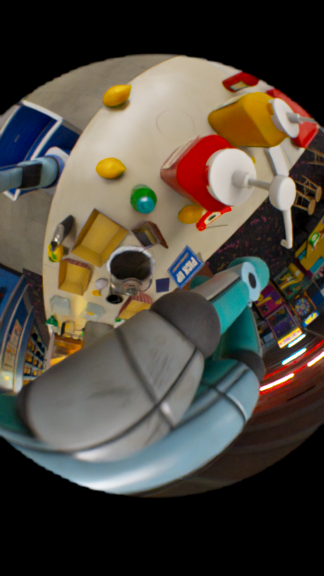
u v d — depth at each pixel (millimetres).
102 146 208
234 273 50
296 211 1358
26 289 1641
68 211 316
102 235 404
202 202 215
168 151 247
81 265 433
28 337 1931
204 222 402
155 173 292
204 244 502
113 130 179
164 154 253
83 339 707
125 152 235
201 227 415
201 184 169
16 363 1099
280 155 187
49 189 468
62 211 310
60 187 256
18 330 1386
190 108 139
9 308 1058
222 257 1967
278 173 248
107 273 529
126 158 248
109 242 424
